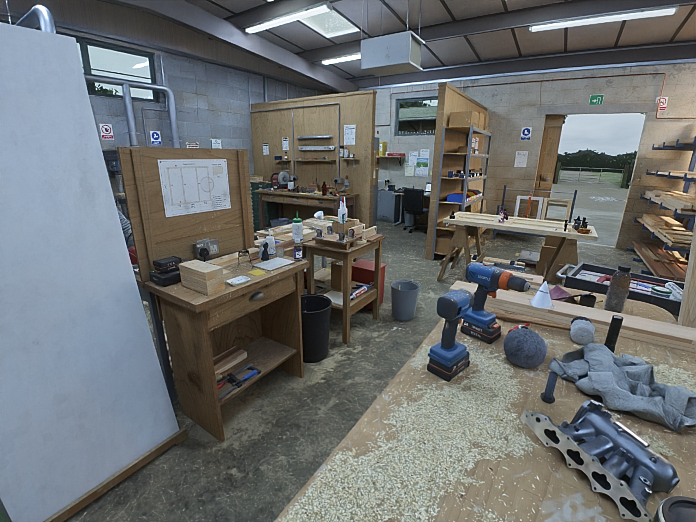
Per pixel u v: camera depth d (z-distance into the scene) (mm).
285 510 561
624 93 5147
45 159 1275
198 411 1795
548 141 6060
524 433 727
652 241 5416
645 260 4535
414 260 4906
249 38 4949
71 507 1306
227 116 5840
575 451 641
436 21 4756
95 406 1422
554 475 625
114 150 4061
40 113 1257
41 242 1269
